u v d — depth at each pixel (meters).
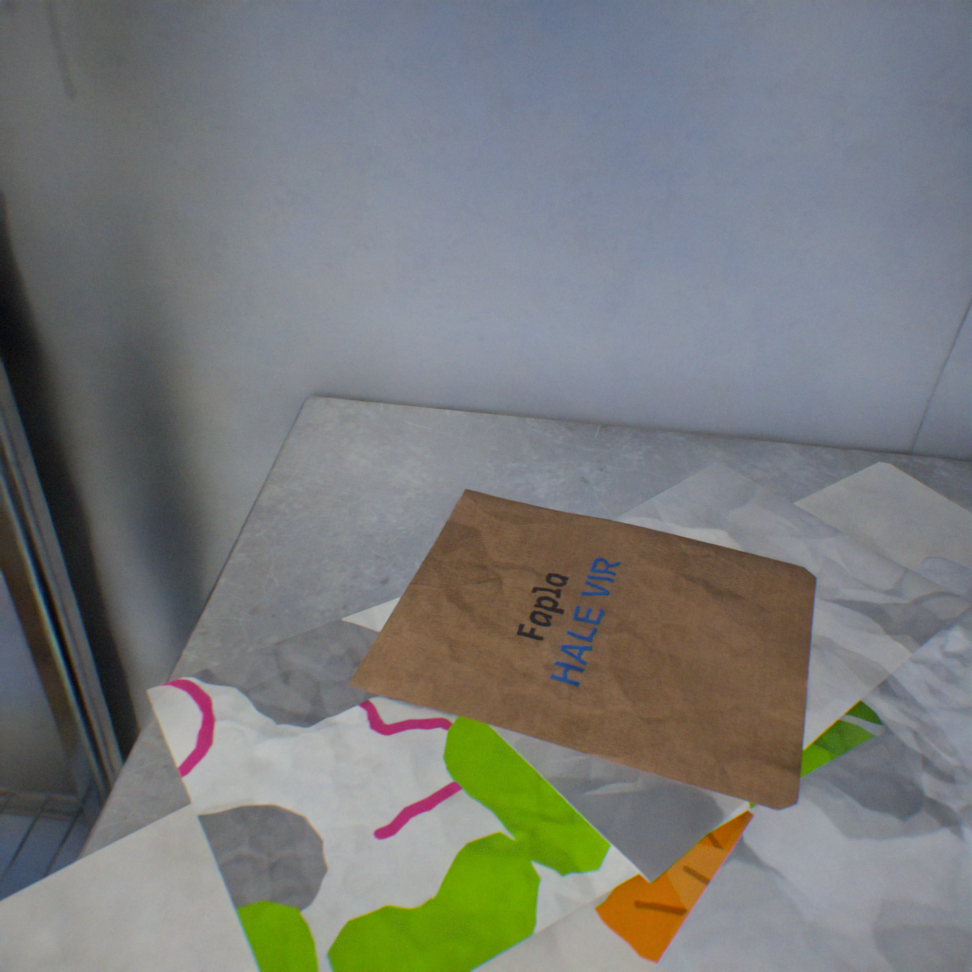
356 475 0.465
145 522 0.597
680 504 0.456
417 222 0.458
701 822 0.321
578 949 0.290
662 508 0.452
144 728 0.348
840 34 0.391
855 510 0.460
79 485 0.584
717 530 0.442
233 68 0.425
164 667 0.680
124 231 0.478
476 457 0.482
